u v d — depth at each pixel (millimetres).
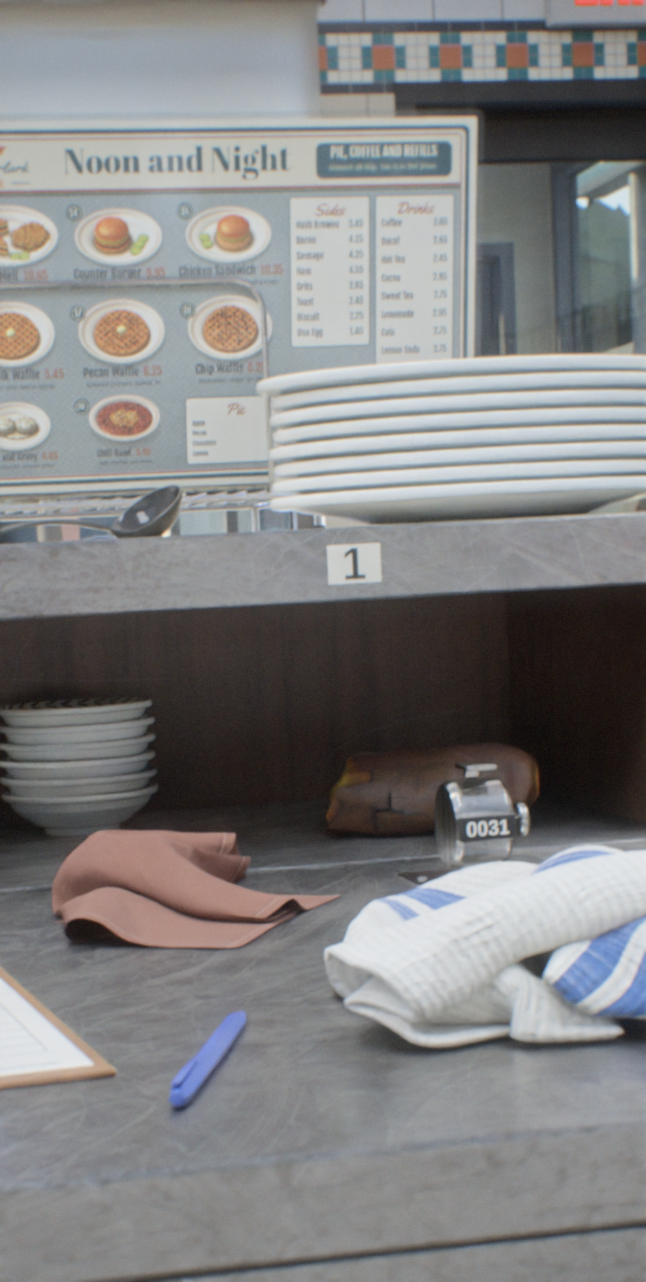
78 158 1586
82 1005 947
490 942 825
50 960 1064
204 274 1626
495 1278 704
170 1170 679
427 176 1643
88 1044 867
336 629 1733
